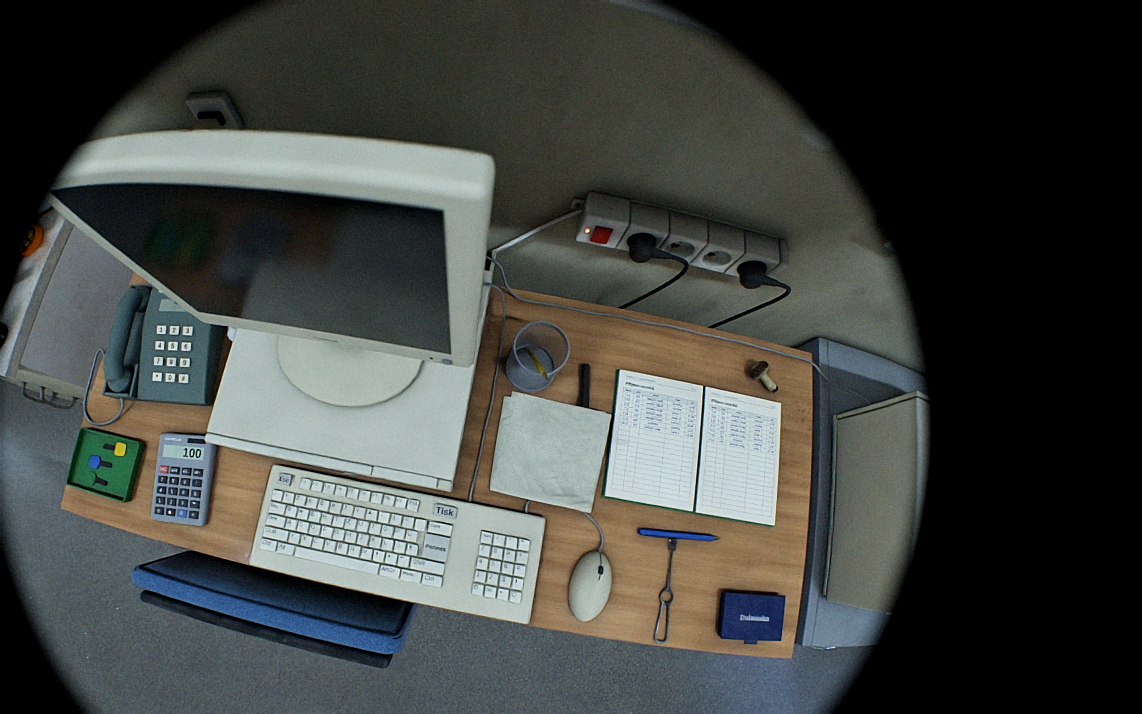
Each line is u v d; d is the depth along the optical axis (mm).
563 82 389
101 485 645
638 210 526
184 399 652
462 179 211
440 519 623
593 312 696
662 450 647
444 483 549
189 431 666
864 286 552
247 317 458
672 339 691
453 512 618
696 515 637
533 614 612
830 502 667
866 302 586
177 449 641
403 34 364
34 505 1368
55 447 1410
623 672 1268
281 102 467
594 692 1257
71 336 703
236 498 645
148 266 361
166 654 1278
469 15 335
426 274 300
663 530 629
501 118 449
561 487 641
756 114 359
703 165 446
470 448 658
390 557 606
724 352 687
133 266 367
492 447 659
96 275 730
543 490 638
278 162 216
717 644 600
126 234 305
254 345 587
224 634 1293
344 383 560
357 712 1250
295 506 622
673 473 641
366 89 437
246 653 1282
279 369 580
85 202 259
